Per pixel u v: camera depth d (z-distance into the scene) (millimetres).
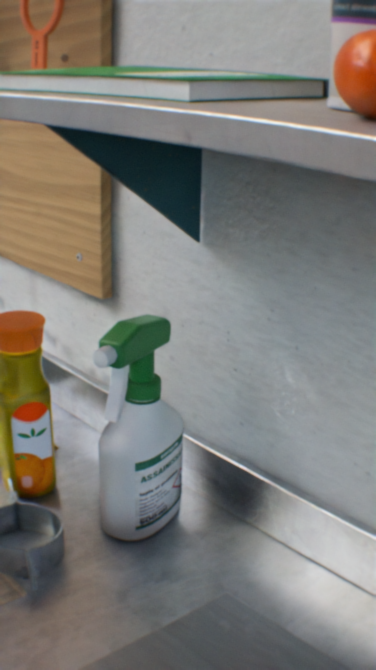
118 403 648
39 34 737
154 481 687
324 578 649
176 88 438
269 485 695
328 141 327
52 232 870
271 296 661
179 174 666
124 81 467
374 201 555
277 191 626
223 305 710
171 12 664
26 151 874
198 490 780
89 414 907
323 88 521
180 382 786
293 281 637
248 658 476
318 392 645
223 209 679
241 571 662
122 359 627
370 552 617
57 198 846
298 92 503
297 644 488
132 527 693
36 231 897
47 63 801
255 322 683
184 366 775
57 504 757
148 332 654
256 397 705
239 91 462
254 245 662
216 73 523
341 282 599
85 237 822
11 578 642
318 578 650
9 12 837
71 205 828
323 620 596
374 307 579
